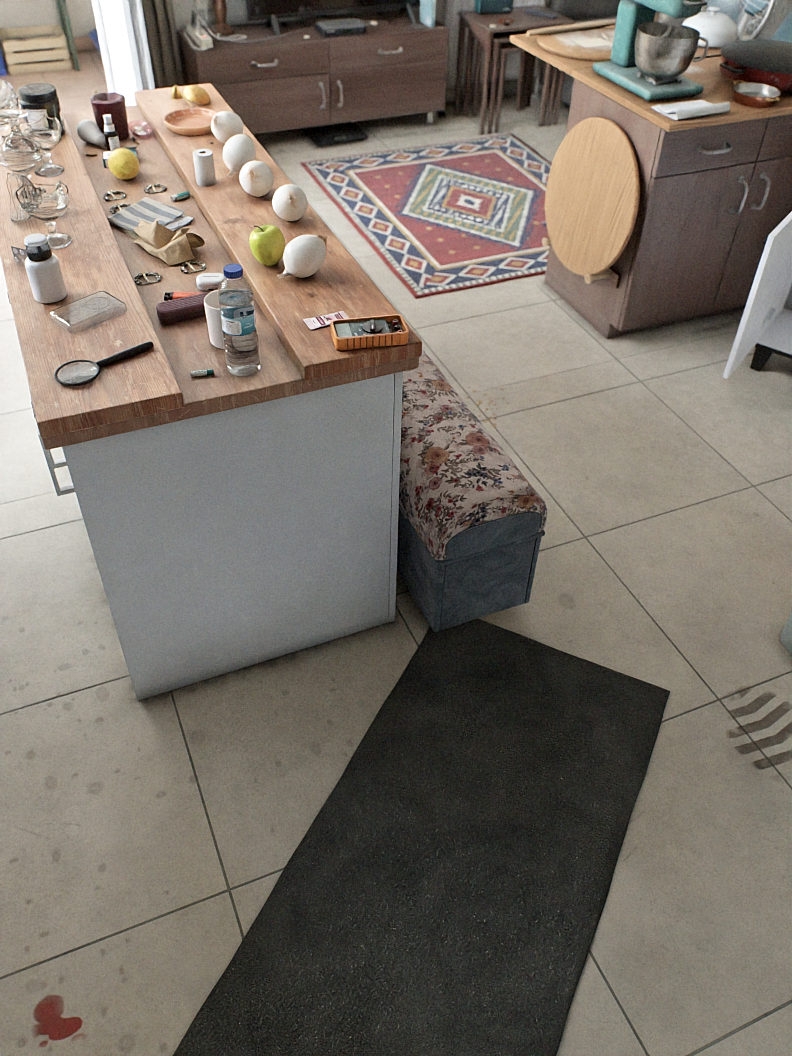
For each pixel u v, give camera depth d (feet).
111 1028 5.179
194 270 6.381
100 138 7.978
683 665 7.223
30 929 5.578
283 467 5.905
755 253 10.607
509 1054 5.118
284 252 6.014
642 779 6.439
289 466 5.920
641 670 7.176
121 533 5.718
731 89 9.728
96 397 5.058
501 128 15.989
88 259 6.256
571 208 10.447
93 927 5.597
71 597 7.600
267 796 6.285
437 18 15.863
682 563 8.073
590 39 10.795
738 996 5.389
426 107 15.496
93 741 6.576
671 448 9.303
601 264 10.100
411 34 14.589
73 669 7.049
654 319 10.643
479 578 6.975
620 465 9.077
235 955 5.482
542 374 10.253
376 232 12.770
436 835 6.088
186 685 6.942
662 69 9.224
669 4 8.867
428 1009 5.284
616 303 10.468
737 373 10.366
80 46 18.654
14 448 9.045
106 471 5.367
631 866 5.973
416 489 6.766
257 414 5.542
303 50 14.079
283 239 6.132
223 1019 5.217
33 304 5.791
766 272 8.898
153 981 5.373
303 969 5.432
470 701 6.902
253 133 14.601
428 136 15.617
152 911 5.679
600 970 5.483
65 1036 5.142
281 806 6.232
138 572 5.990
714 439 9.432
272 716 6.773
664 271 10.205
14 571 7.805
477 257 12.281
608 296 10.581
